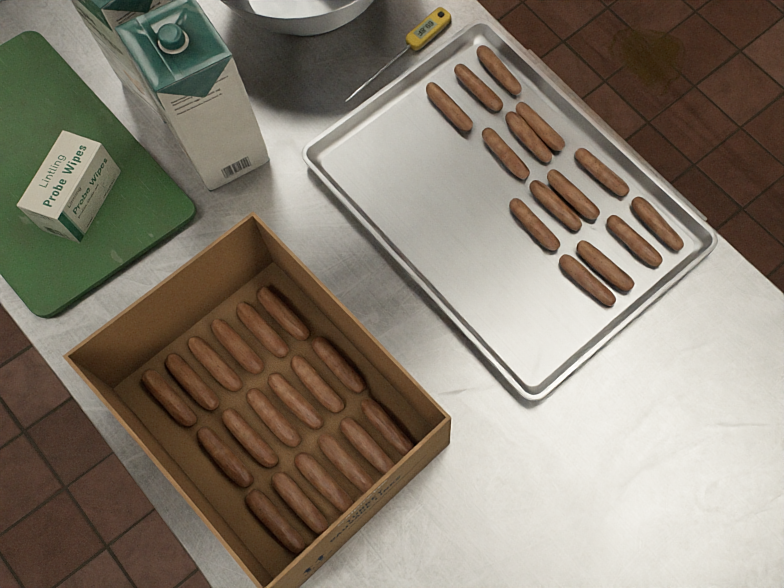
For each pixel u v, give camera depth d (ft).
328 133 3.918
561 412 3.575
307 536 3.390
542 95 4.071
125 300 3.723
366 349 3.453
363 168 3.941
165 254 3.796
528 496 3.460
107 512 6.322
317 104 4.058
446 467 3.494
